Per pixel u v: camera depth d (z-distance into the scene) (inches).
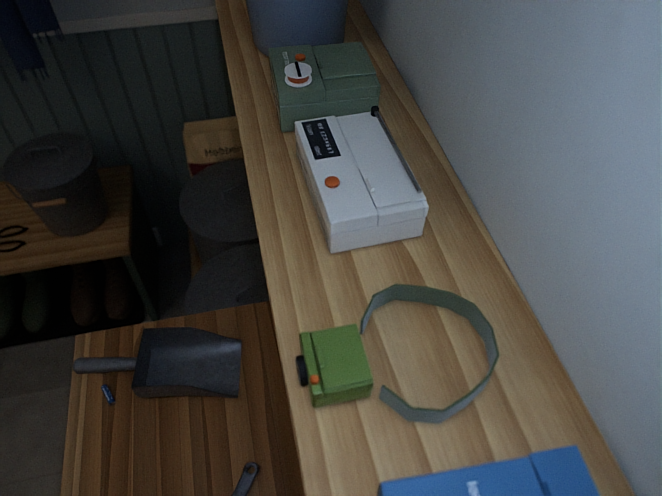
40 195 60.09
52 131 69.72
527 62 17.89
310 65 26.84
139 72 66.20
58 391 72.92
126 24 61.13
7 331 76.75
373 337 19.38
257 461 34.12
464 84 22.83
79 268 79.51
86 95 66.96
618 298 15.32
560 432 17.17
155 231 87.05
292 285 20.87
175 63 66.35
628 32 13.31
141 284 72.98
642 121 13.34
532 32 17.32
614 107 14.22
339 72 26.44
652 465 15.07
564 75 16.07
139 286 73.21
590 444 16.92
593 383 17.20
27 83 64.13
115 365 36.26
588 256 16.37
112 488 32.99
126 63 64.96
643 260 14.09
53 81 64.65
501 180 21.00
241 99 28.92
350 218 20.55
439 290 19.54
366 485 16.06
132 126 71.79
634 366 15.13
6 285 79.29
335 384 16.91
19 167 60.58
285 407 36.48
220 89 70.49
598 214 15.58
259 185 24.54
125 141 73.33
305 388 18.08
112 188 72.93
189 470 33.73
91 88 66.40
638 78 13.23
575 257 17.03
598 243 15.80
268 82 30.00
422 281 21.05
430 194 24.25
